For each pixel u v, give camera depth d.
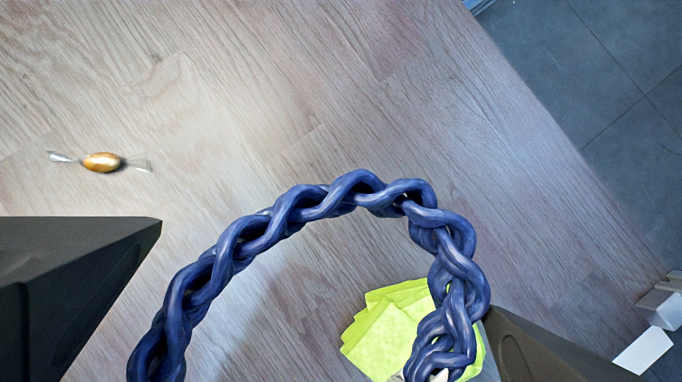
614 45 1.325
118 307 0.371
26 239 0.064
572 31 1.318
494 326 0.105
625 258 0.420
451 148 0.417
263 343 0.378
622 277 0.417
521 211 0.416
